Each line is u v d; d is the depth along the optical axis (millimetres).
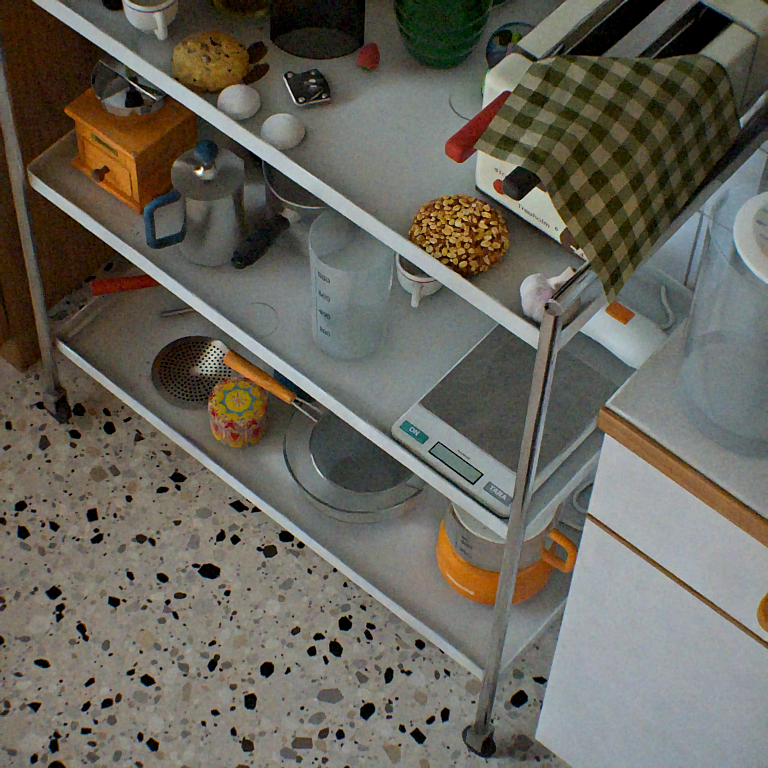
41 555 2674
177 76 2024
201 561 2677
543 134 1738
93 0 2097
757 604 1876
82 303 2922
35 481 2741
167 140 2344
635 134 1768
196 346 2682
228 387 2583
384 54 2062
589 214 1759
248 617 2631
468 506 2142
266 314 2299
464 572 2433
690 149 1825
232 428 2556
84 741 2517
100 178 2360
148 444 2783
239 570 2671
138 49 2057
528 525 2116
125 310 2718
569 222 1750
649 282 2342
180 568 2670
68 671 2574
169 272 2330
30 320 2775
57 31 2436
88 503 2724
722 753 2116
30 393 2826
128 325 2704
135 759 2506
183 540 2695
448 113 2017
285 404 2637
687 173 1838
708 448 1791
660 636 2046
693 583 1933
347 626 2628
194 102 1995
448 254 1887
